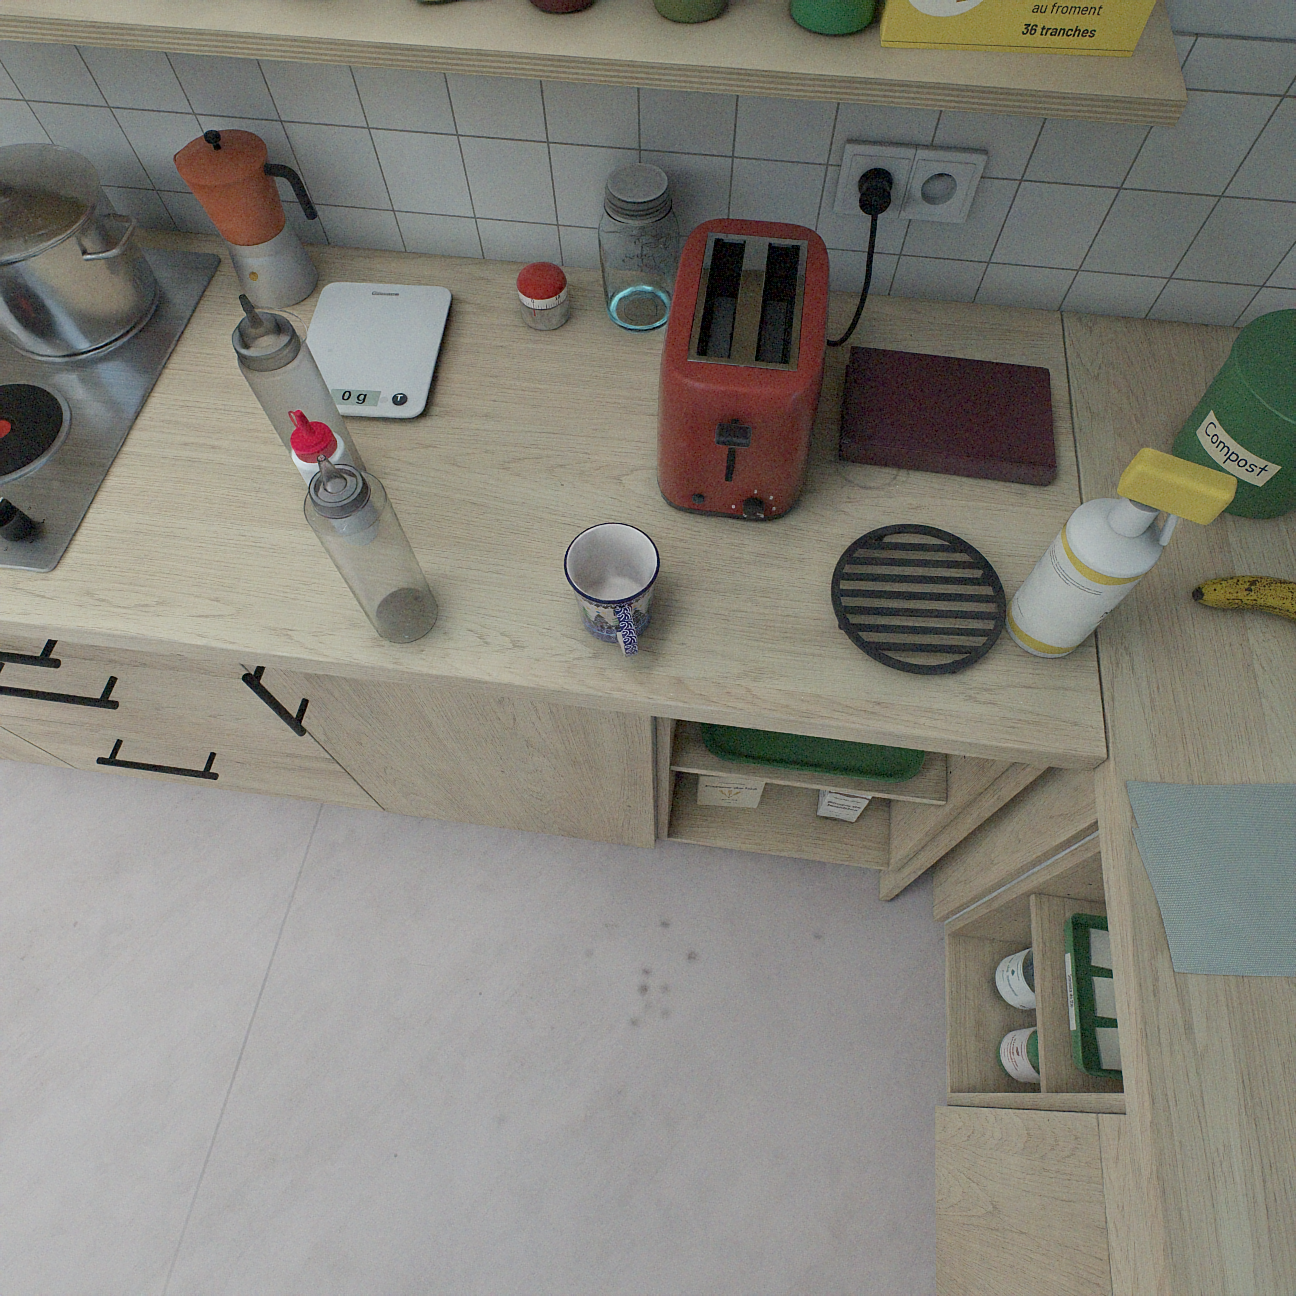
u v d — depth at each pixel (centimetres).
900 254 107.1
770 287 94.2
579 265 115.2
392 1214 143.3
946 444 97.3
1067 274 106.3
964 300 111.6
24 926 165.1
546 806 140.6
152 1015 157.7
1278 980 74.0
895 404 100.1
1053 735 84.4
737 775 124.0
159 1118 150.1
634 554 86.5
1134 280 105.7
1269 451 87.2
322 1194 144.7
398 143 103.3
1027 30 68.5
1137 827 80.2
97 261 101.3
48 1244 141.8
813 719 85.4
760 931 163.6
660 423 88.0
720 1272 139.4
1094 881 107.1
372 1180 145.6
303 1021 157.0
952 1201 123.4
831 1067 152.9
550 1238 141.7
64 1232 142.6
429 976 160.4
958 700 86.2
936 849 131.5
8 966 161.8
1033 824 110.6
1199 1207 66.6
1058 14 67.3
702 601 91.7
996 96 68.6
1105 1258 80.9
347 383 103.9
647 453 100.9
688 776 160.2
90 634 91.6
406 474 99.8
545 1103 150.6
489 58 71.5
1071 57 69.6
